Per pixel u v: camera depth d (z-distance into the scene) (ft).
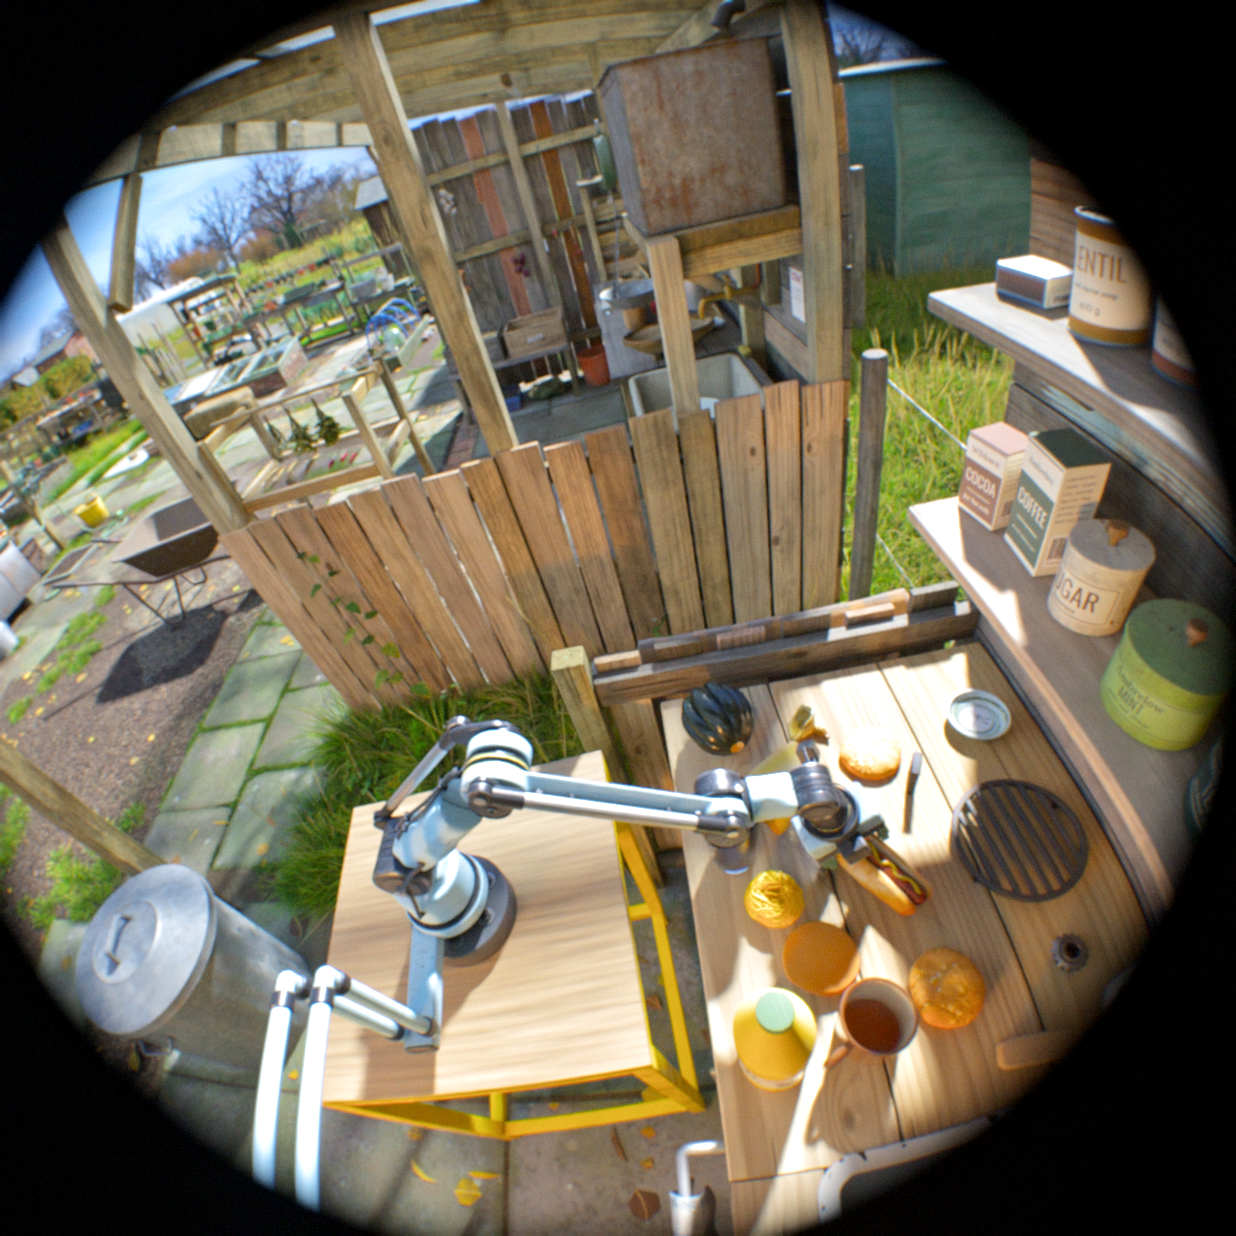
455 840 2.070
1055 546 1.880
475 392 5.021
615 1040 2.247
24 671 12.196
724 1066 2.021
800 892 2.345
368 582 6.327
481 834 3.142
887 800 2.633
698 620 6.838
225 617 11.309
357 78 3.419
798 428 5.243
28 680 11.805
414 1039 2.164
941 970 1.999
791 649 3.265
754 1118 1.863
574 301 15.082
